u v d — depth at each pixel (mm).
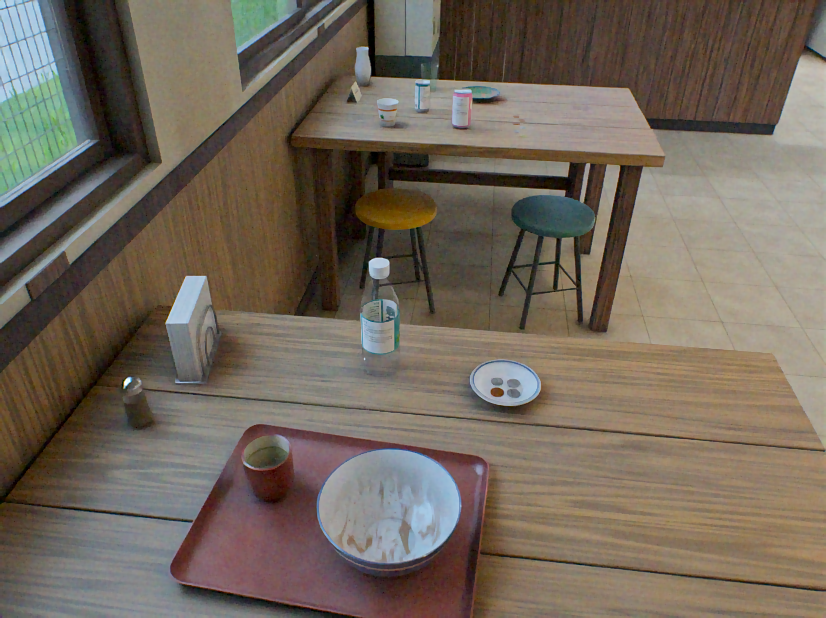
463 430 1048
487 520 905
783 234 3181
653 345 1240
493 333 1265
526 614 793
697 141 4239
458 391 1125
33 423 1008
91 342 1147
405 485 903
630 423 1066
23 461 992
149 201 1299
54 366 1049
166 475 964
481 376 1136
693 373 1173
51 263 1016
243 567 837
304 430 1017
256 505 918
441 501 871
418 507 887
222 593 811
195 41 1460
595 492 948
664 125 4404
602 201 3466
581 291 2471
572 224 2292
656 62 4165
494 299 2674
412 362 1189
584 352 1220
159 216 1357
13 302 944
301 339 1242
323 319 1297
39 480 954
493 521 904
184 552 846
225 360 1187
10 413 956
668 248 3050
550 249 3026
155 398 1101
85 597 804
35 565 839
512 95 2564
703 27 4022
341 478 871
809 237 3158
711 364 1195
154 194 1317
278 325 1278
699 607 803
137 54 1232
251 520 897
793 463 999
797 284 2801
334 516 854
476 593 815
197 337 1115
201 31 1487
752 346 2435
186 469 974
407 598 805
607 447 1022
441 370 1171
